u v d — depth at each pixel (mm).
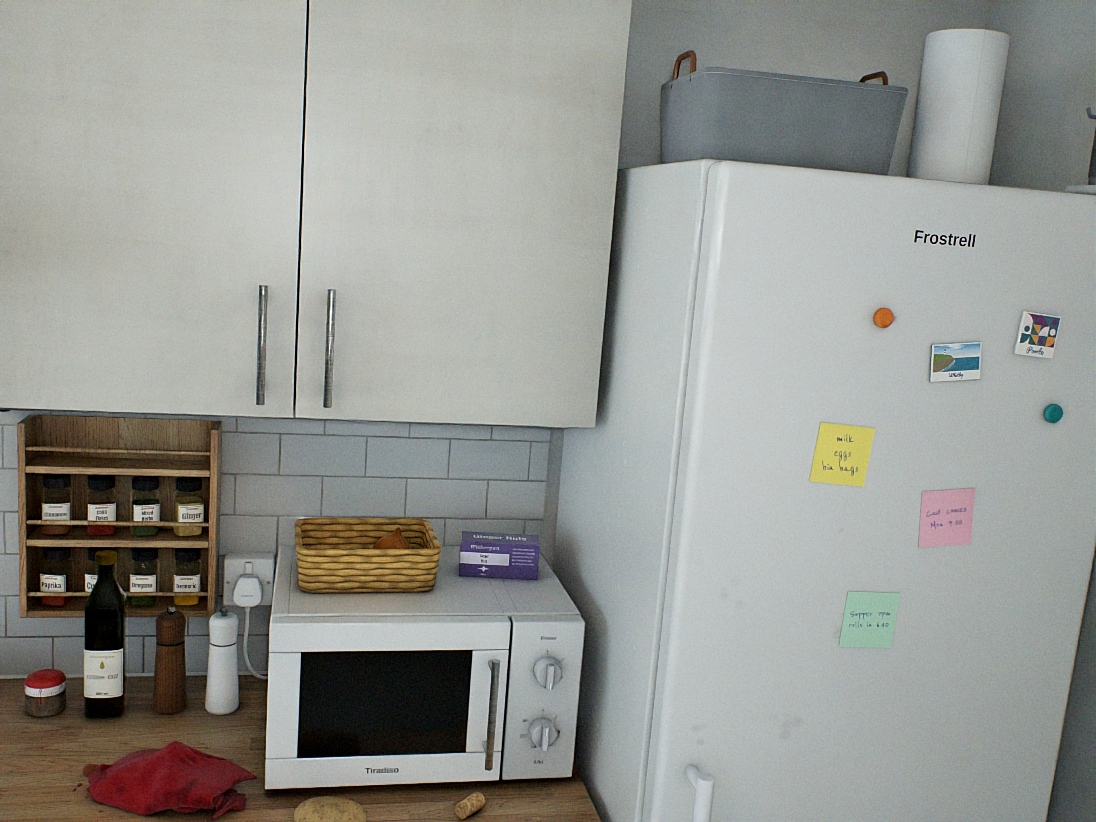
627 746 1475
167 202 1431
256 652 1900
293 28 1421
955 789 1448
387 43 1449
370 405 1542
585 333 1587
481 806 1515
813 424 1297
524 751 1579
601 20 1503
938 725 1422
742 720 1358
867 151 1458
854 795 1416
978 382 1333
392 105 1467
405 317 1527
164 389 1478
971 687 1421
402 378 1544
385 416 1549
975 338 1320
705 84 1410
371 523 1741
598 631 1641
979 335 1320
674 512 1322
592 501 1703
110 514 1747
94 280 1431
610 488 1604
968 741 1437
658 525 1380
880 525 1344
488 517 1940
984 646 1412
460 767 1562
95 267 1428
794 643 1351
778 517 1312
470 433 1902
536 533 1966
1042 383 1352
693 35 1856
